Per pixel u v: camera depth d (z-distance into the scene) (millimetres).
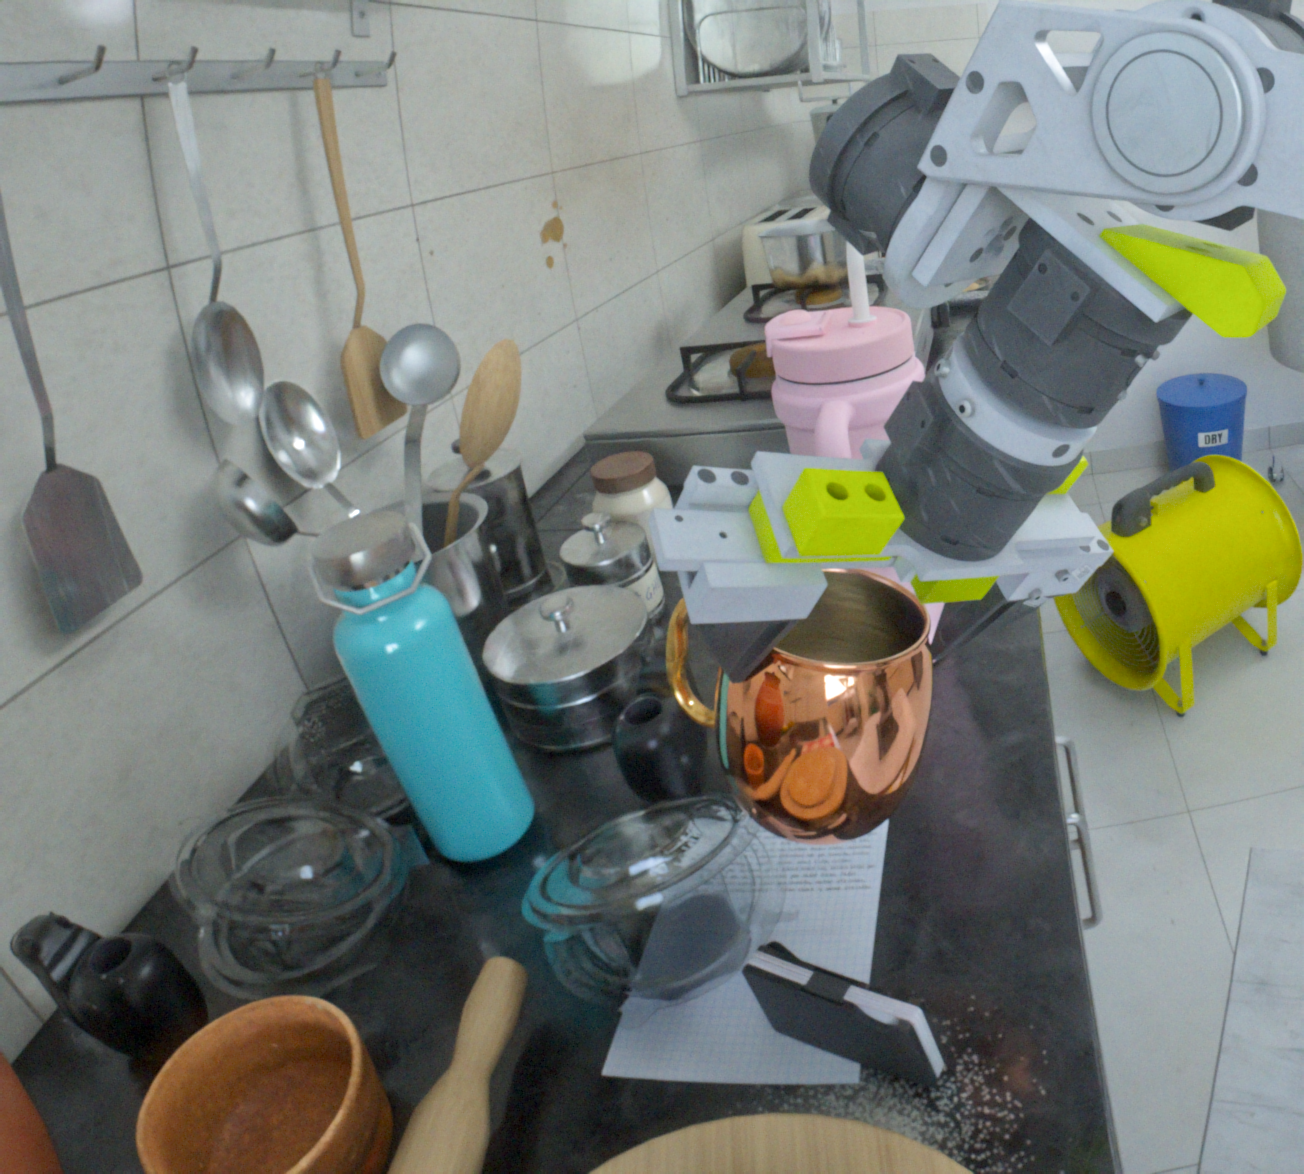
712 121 1601
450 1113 175
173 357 359
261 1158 134
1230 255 258
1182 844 1209
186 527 346
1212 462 1832
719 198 1616
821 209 1673
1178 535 1573
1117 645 1646
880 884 371
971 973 319
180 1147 111
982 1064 271
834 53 1724
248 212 442
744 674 273
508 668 435
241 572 385
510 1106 207
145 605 298
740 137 1788
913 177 266
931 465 265
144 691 279
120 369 315
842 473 248
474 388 467
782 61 1481
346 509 462
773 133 2076
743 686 277
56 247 275
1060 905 363
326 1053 187
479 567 493
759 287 1252
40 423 251
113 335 312
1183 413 2389
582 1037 251
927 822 418
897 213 266
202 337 372
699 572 229
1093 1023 295
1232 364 2685
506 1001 237
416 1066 209
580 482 847
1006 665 568
